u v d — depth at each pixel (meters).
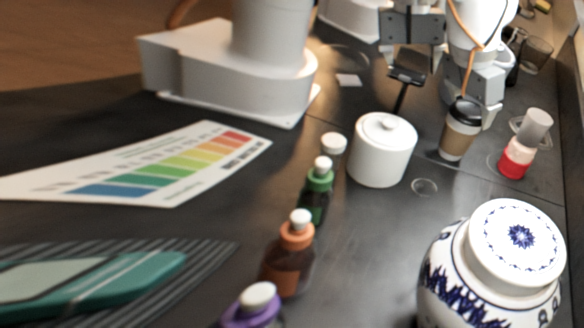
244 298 0.301
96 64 1.607
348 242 0.495
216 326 0.308
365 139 0.541
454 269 0.378
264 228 0.454
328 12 0.849
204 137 0.509
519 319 0.377
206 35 0.550
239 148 0.517
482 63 0.606
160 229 0.422
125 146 0.476
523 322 0.380
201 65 0.516
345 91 0.716
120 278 0.372
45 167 0.446
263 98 0.554
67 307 0.364
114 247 0.403
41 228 0.410
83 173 0.446
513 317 0.374
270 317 0.317
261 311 0.312
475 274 0.374
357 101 0.712
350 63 0.789
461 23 0.546
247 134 0.538
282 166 0.529
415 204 0.599
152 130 0.498
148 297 0.381
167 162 0.471
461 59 0.588
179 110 0.529
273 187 0.499
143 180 0.451
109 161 0.459
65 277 0.369
